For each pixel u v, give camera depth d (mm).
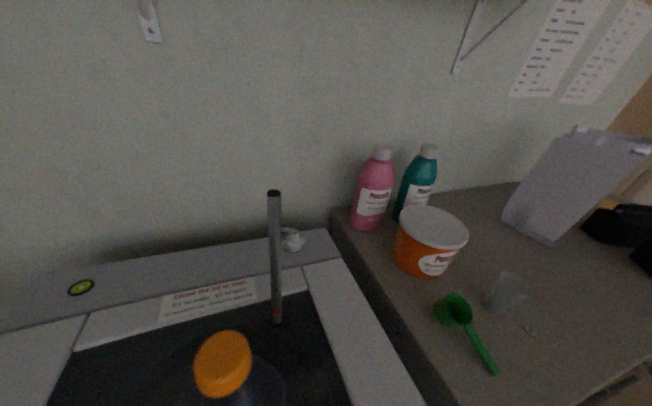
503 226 726
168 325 373
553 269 590
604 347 436
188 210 566
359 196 591
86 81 388
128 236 549
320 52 484
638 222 661
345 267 503
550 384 375
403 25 514
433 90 630
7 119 384
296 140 569
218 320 487
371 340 380
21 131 396
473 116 734
